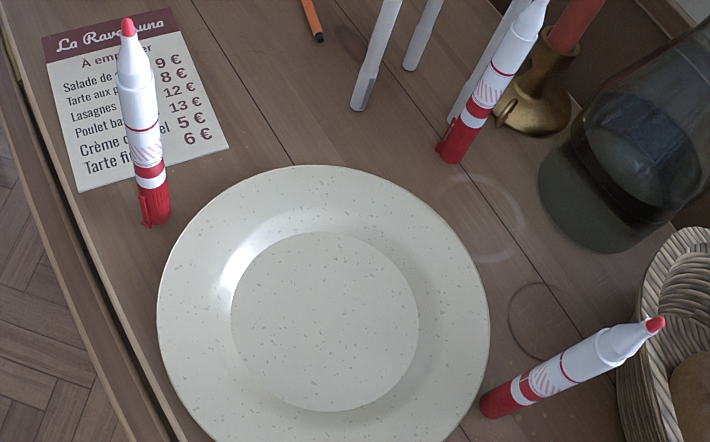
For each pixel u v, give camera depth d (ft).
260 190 1.165
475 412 1.111
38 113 1.196
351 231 1.203
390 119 1.384
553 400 1.155
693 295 1.223
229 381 0.997
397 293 1.171
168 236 1.138
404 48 1.501
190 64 1.328
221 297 1.075
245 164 1.247
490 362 1.164
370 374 1.086
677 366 1.183
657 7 1.332
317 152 1.299
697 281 1.194
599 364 0.759
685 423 1.105
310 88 1.376
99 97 1.238
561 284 1.282
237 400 0.984
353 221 1.199
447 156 1.342
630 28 1.455
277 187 1.177
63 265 1.149
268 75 1.368
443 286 1.164
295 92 1.361
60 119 1.193
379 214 1.206
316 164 1.284
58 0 1.346
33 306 3.318
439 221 1.217
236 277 1.110
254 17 1.444
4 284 3.331
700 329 1.273
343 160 1.304
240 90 1.331
